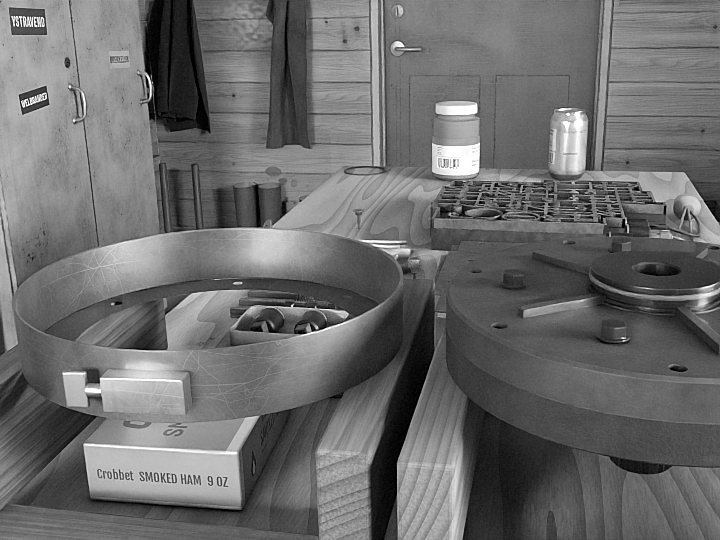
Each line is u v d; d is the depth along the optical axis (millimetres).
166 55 3885
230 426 612
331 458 470
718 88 3600
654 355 458
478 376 508
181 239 736
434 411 511
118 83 2869
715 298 528
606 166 3792
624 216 1149
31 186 2415
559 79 3812
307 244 732
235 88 4041
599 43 3702
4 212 2309
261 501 604
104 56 2773
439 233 1164
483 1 3783
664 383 434
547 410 469
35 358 536
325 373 525
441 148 1569
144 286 732
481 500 600
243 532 537
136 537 534
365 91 3916
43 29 2436
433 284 735
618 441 451
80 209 2673
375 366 560
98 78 2742
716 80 3593
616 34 3620
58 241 2561
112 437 600
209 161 4179
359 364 545
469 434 537
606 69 3670
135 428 612
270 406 512
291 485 623
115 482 599
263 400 509
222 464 581
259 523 579
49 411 616
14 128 2327
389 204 1428
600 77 3685
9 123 2304
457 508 478
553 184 1346
